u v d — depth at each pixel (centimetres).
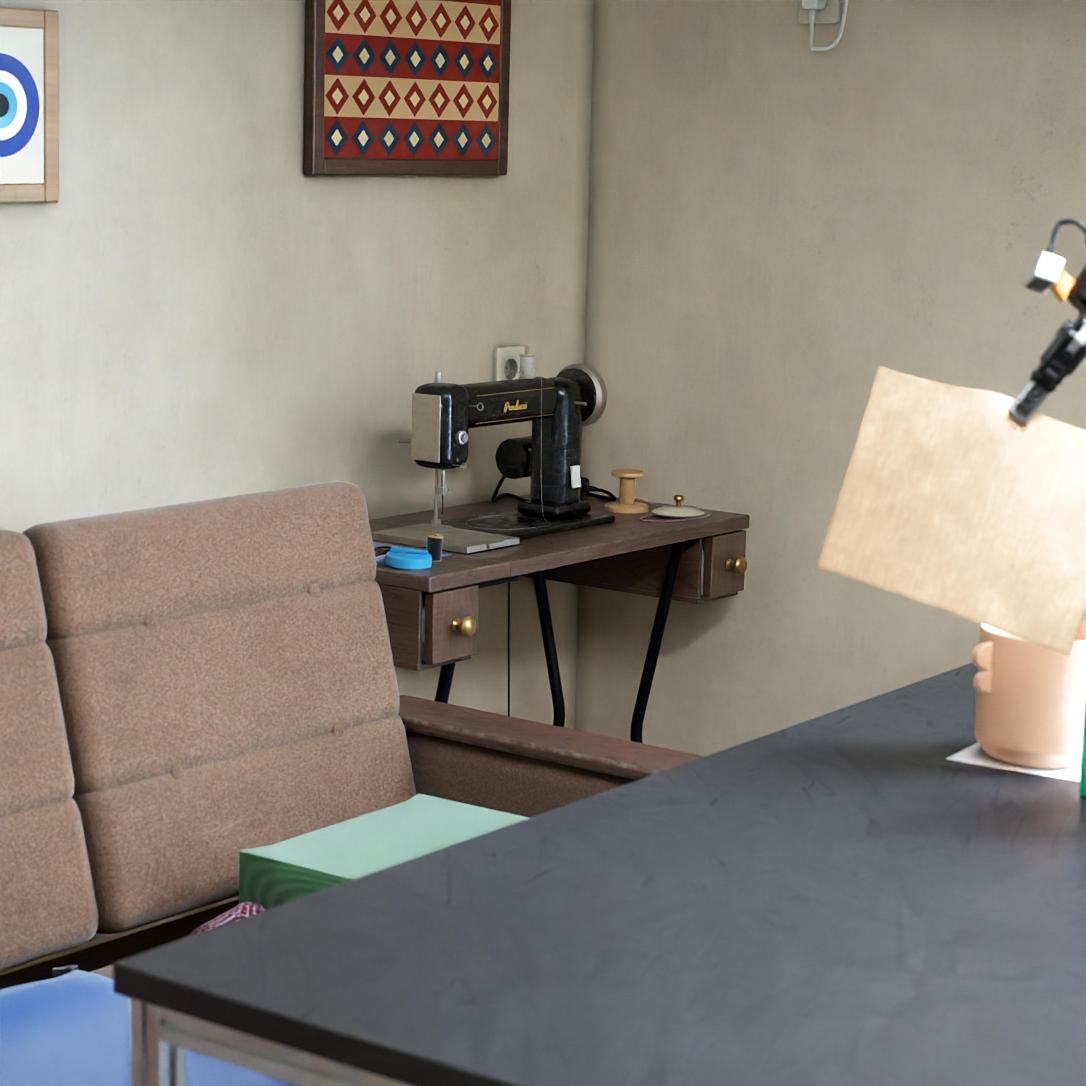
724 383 458.1
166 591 326.4
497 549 403.4
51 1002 288.6
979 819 261.7
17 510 368.5
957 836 255.1
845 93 435.2
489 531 413.8
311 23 403.5
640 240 465.8
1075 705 280.6
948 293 427.5
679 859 244.7
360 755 351.5
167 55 381.4
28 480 369.6
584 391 433.6
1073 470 243.8
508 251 454.5
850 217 437.6
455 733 356.9
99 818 313.5
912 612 439.4
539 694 478.8
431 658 379.8
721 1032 197.5
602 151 468.7
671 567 439.8
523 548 404.9
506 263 454.5
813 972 212.3
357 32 412.0
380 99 418.6
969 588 246.4
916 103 426.9
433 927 221.9
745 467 457.4
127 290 380.8
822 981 210.0
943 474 247.6
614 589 451.8
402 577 380.1
